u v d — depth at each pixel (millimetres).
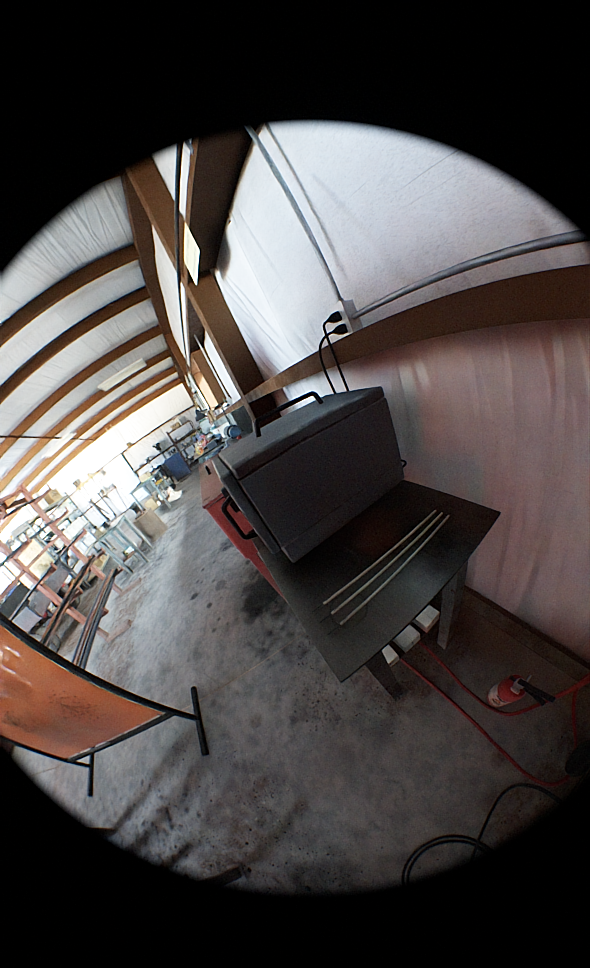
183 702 1014
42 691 430
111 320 2551
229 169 322
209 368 2525
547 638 582
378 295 490
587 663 410
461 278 303
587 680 220
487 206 143
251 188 387
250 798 527
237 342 1327
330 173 239
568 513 378
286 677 1003
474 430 523
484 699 577
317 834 368
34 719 404
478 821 243
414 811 358
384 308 515
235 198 470
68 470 6611
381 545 465
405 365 599
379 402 469
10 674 344
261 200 417
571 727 311
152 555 3013
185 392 8184
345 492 508
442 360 487
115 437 7338
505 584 690
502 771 342
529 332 270
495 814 235
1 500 1100
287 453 411
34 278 784
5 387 1703
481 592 884
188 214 468
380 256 383
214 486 844
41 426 3472
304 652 1091
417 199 210
